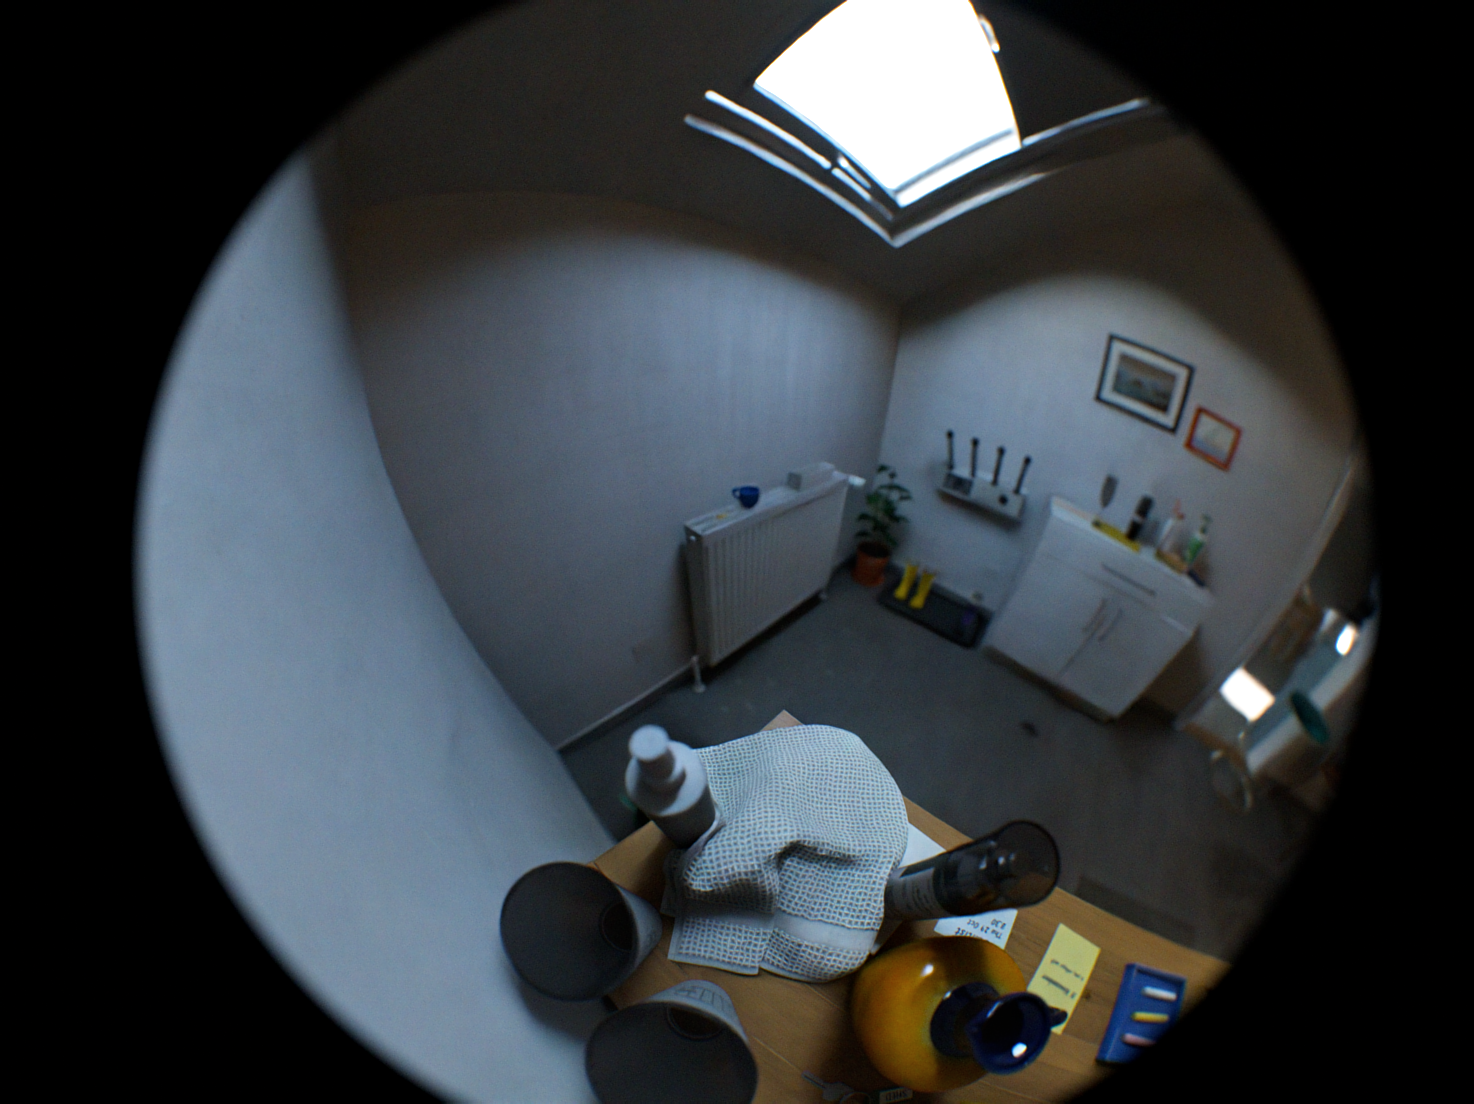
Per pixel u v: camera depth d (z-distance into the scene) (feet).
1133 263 1.709
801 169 1.674
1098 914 0.432
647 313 2.104
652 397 2.512
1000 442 4.464
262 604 0.225
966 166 1.550
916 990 0.291
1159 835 1.733
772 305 2.865
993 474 4.760
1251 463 1.453
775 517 3.805
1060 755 3.241
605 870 0.752
